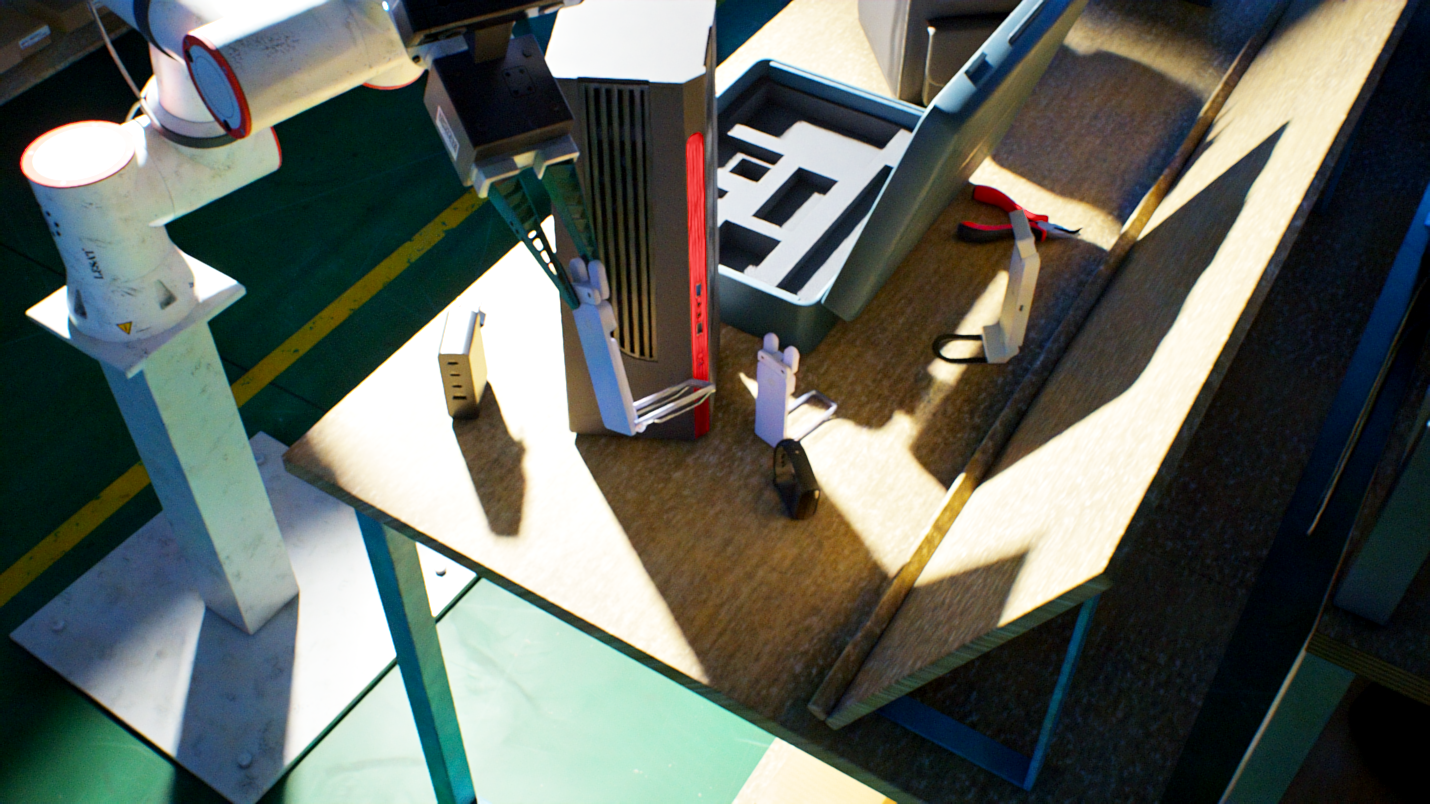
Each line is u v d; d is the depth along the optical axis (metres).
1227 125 1.472
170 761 1.921
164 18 1.016
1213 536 1.184
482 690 2.002
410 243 2.699
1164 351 1.005
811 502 1.168
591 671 2.025
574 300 0.907
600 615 1.124
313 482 1.240
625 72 0.998
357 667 2.014
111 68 3.121
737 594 1.139
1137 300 1.206
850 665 1.057
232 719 1.953
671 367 1.187
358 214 2.761
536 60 0.931
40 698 1.990
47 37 2.857
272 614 2.071
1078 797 1.014
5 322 2.538
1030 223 1.453
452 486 1.219
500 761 1.923
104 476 2.281
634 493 1.214
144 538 2.176
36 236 2.709
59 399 2.403
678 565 1.160
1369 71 1.124
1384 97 1.644
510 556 1.166
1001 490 1.105
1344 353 1.341
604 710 1.980
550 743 1.943
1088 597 0.791
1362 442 2.346
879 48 1.636
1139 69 1.684
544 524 1.190
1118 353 1.119
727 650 1.102
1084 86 1.658
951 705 1.068
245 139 1.577
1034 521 0.958
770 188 1.445
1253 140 1.299
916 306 1.385
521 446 1.252
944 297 1.394
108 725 1.960
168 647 2.036
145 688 1.988
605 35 1.032
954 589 1.001
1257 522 1.195
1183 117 1.614
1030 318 1.373
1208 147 1.469
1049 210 1.493
